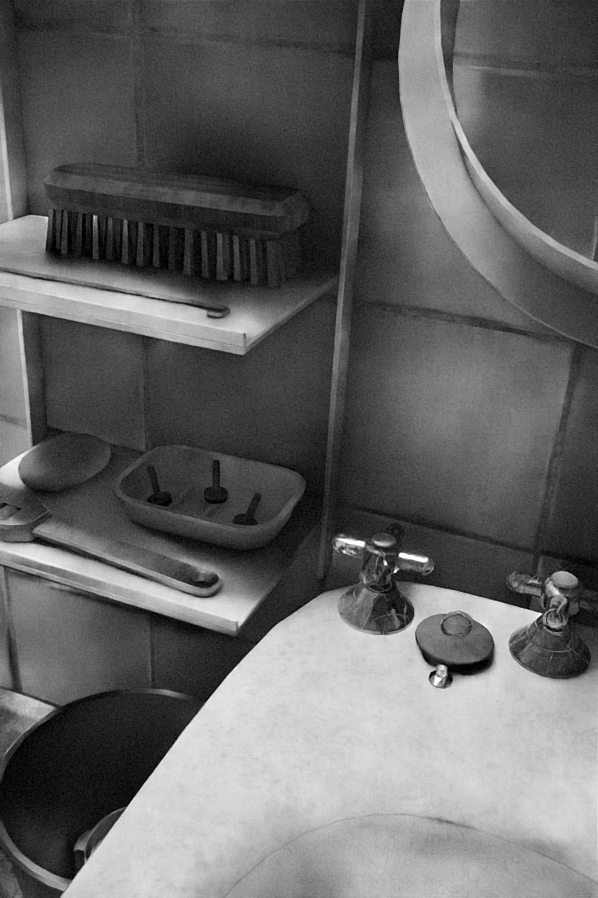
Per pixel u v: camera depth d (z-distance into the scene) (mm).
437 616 571
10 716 924
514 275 511
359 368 643
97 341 718
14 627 895
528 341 590
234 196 554
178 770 470
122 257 592
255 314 525
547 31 515
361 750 488
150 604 584
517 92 533
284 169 605
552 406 601
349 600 586
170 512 631
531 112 535
